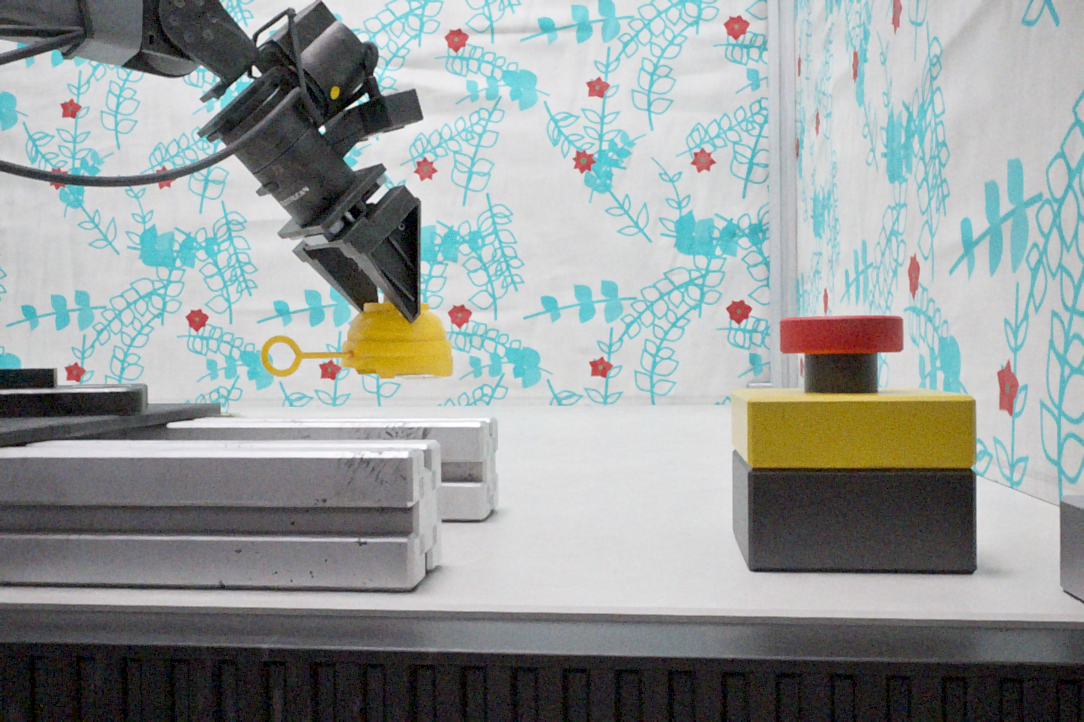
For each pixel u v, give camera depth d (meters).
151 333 1.358
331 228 0.770
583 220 1.292
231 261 1.344
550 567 0.323
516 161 1.300
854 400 0.309
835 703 0.239
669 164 1.279
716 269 1.274
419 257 0.808
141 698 0.256
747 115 1.267
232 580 0.296
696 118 1.274
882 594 0.283
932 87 0.628
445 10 1.308
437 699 0.246
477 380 1.310
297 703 0.250
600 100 1.287
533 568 0.322
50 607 0.289
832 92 0.978
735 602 0.276
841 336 0.323
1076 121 0.414
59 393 0.381
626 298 1.287
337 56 0.790
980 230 0.538
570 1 1.290
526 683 0.247
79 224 1.367
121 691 0.256
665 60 1.277
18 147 1.375
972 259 0.552
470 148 1.306
